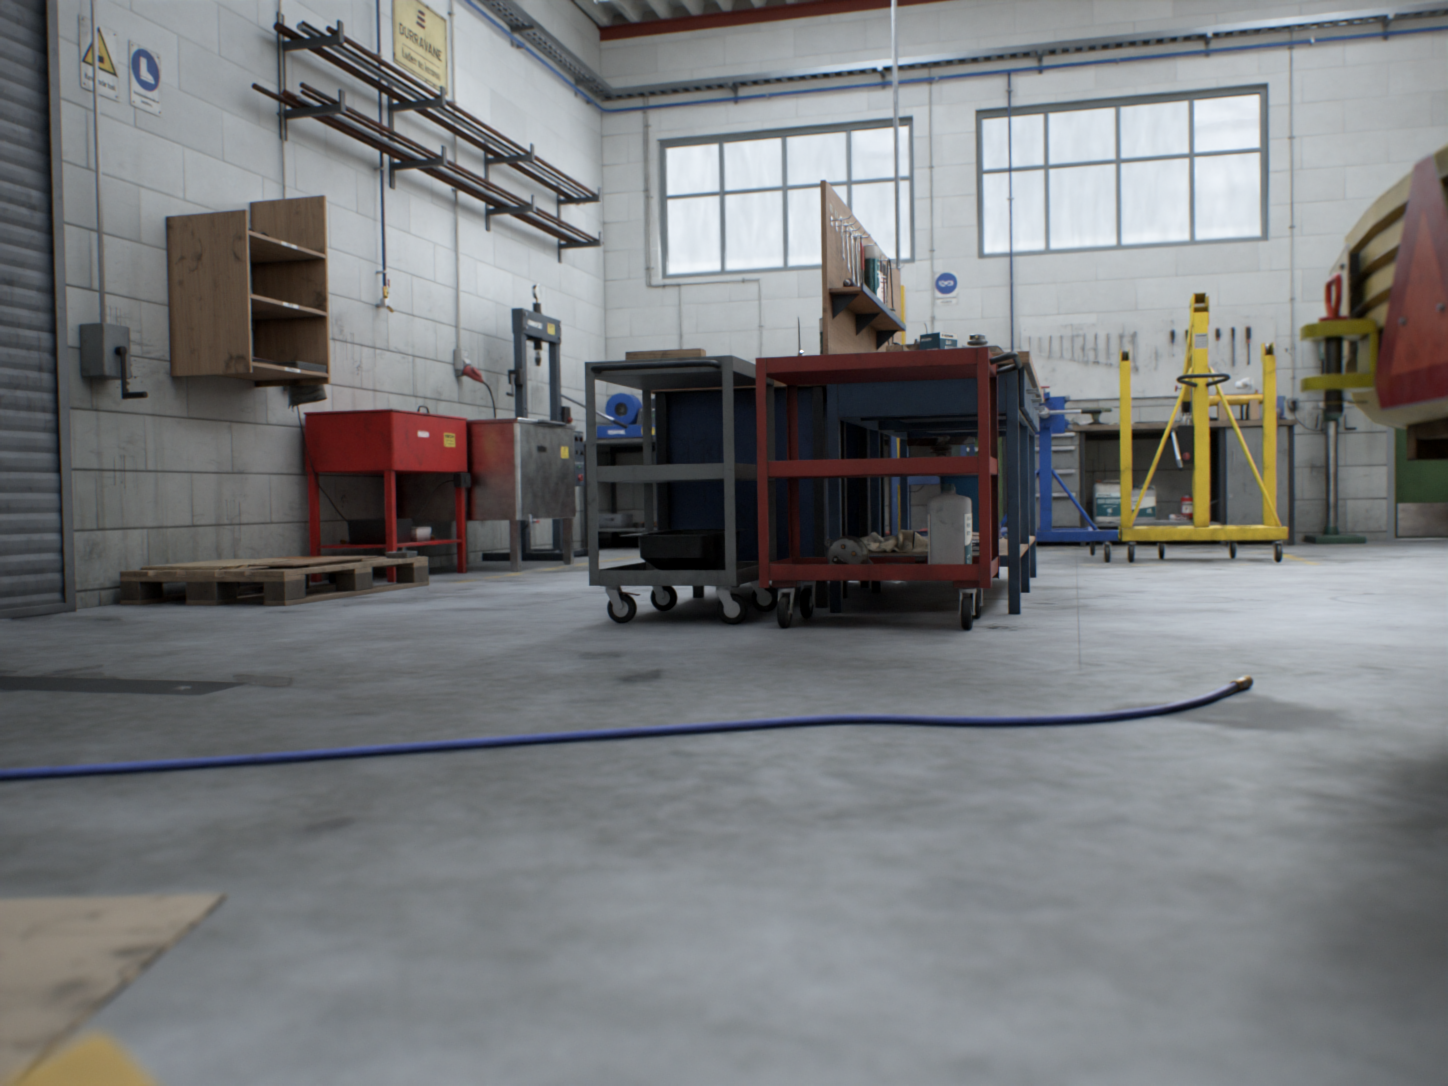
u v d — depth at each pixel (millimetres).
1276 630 3684
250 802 1764
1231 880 1337
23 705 2681
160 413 5717
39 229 4977
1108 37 9840
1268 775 1823
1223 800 1681
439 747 2102
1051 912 1245
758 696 2631
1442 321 1813
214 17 6096
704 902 1295
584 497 10532
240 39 6287
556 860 1456
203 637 4004
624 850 1493
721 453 4800
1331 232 9642
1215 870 1373
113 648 3736
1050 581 5875
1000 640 3556
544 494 7705
